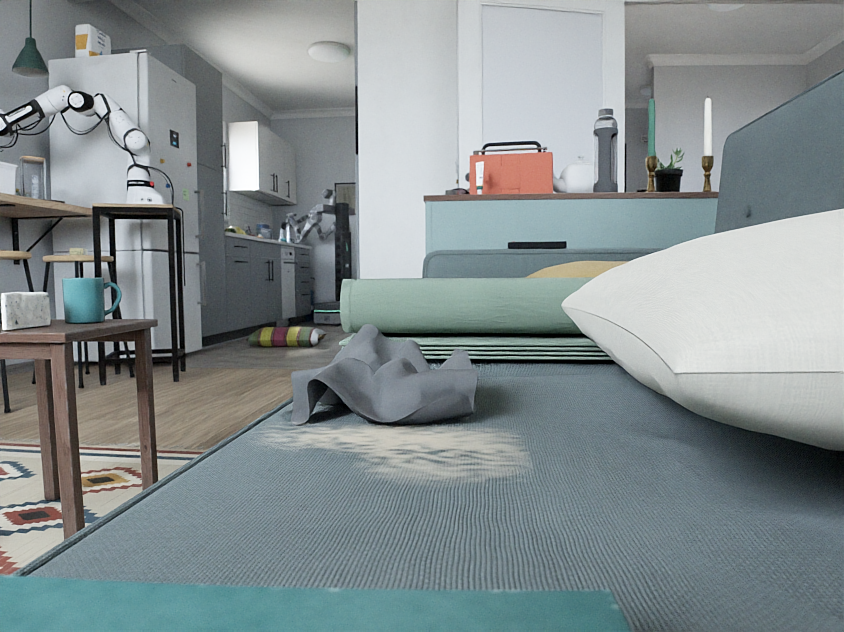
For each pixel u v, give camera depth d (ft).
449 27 10.678
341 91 20.809
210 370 10.820
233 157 19.471
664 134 17.585
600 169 5.277
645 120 21.955
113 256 10.197
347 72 18.853
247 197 21.148
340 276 20.822
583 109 9.775
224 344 15.113
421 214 10.992
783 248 0.782
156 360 9.483
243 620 0.348
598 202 5.237
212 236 14.224
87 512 4.128
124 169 10.831
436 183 10.920
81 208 9.793
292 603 0.368
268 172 20.362
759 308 0.608
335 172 23.311
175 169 11.766
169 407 7.688
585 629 0.338
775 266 0.714
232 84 19.499
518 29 9.515
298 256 21.015
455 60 10.713
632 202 5.207
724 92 17.307
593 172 5.709
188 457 5.467
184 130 12.101
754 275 0.700
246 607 0.363
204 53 16.964
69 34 11.657
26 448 5.691
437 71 10.762
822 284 0.630
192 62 13.066
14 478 4.810
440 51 10.728
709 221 5.150
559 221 5.285
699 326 0.607
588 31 9.690
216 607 0.362
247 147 19.396
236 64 17.936
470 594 0.379
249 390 8.874
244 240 16.181
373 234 11.112
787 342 0.566
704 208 5.146
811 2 9.941
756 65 17.148
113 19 13.111
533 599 0.372
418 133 10.884
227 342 15.575
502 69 9.525
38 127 10.891
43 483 4.314
